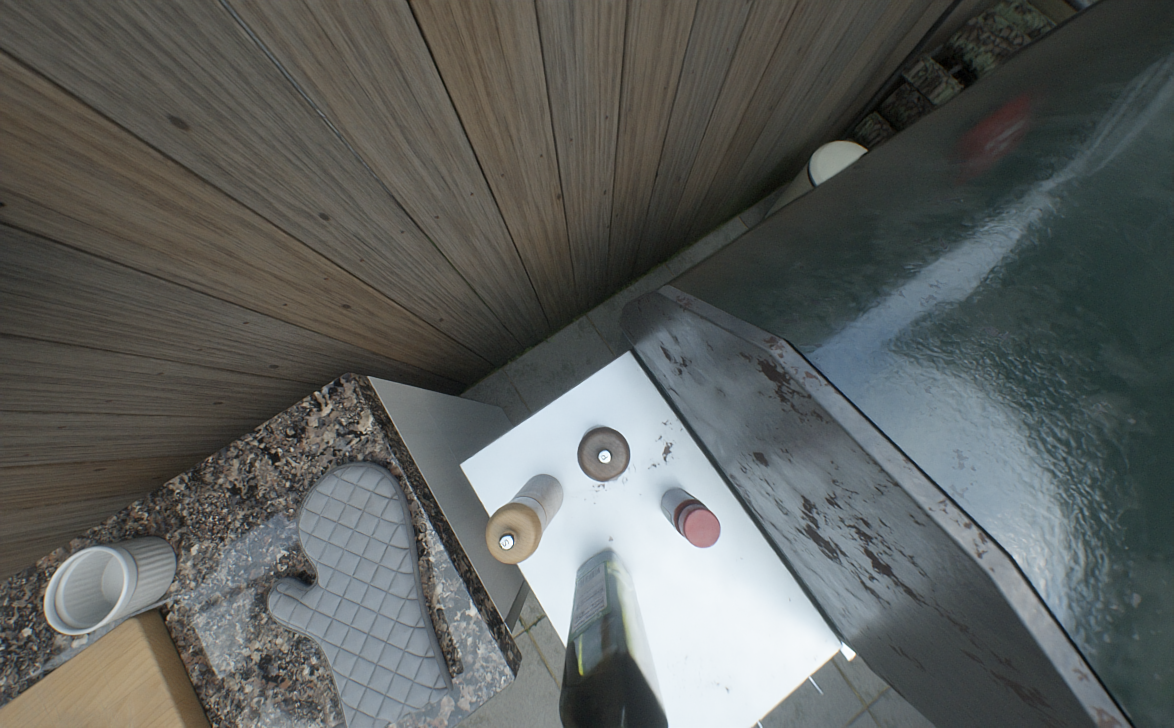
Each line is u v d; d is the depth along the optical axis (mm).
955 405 166
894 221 224
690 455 431
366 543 384
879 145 374
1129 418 156
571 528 413
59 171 276
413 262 594
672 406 449
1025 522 146
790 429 214
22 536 598
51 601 356
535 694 1143
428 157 449
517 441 434
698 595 399
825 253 229
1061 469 152
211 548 407
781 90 832
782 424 219
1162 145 206
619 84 531
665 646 388
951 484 154
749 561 406
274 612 370
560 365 1373
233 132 317
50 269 323
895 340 181
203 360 510
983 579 145
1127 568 146
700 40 552
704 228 1396
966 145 254
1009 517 147
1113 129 214
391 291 623
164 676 364
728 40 588
